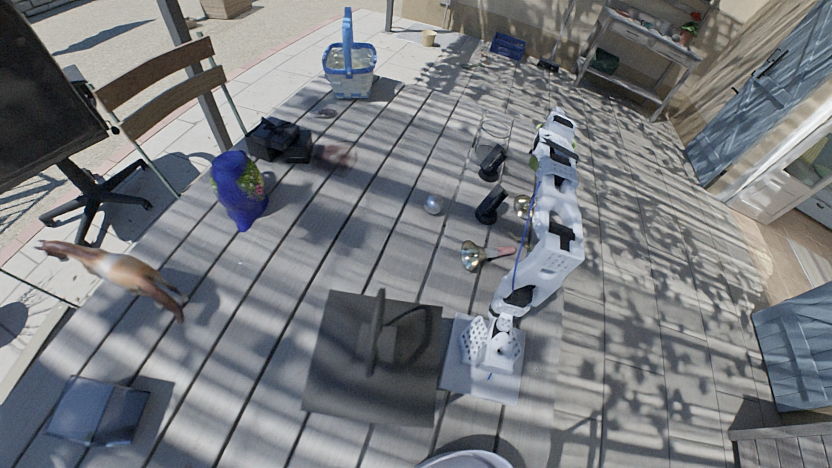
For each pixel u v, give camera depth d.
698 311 1.597
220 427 0.356
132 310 0.410
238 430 0.360
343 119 0.783
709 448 1.126
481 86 2.588
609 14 2.381
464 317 0.513
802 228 2.674
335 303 0.293
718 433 1.173
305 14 3.046
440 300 0.541
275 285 0.495
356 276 0.536
